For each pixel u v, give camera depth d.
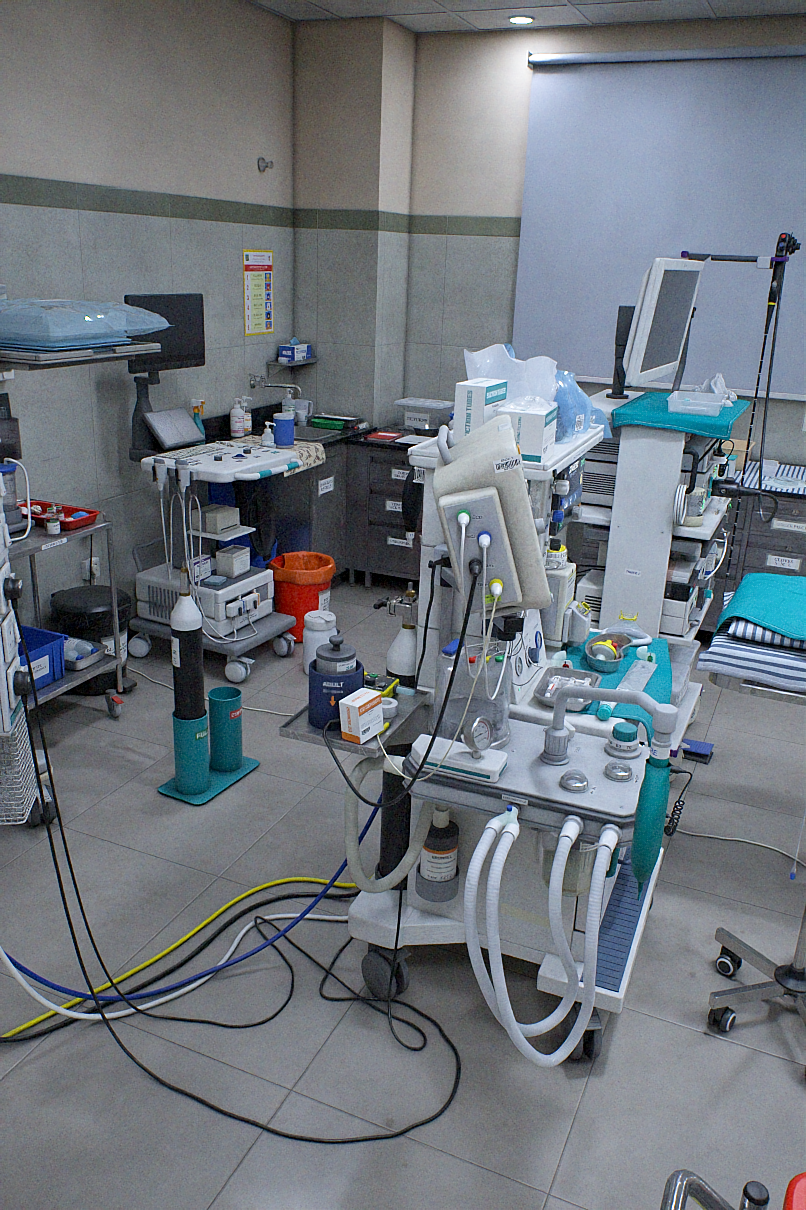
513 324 5.492
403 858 2.202
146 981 2.495
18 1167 1.994
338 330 5.489
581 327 5.287
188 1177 1.988
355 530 5.432
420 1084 2.235
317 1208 1.935
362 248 5.288
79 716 3.905
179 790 3.361
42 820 3.193
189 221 4.579
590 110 4.947
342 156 5.186
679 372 3.747
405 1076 2.255
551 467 1.984
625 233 5.055
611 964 2.324
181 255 4.569
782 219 4.748
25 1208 1.910
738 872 3.073
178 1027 2.369
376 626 4.985
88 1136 2.070
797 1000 2.405
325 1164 2.029
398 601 2.330
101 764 3.552
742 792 3.545
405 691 2.173
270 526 4.818
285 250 5.376
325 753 3.697
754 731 4.020
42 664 3.525
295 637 4.709
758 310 4.911
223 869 2.980
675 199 4.912
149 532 4.710
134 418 4.251
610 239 5.093
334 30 5.005
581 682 2.286
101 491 4.346
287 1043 2.335
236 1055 2.294
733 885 3.007
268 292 5.290
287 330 5.539
